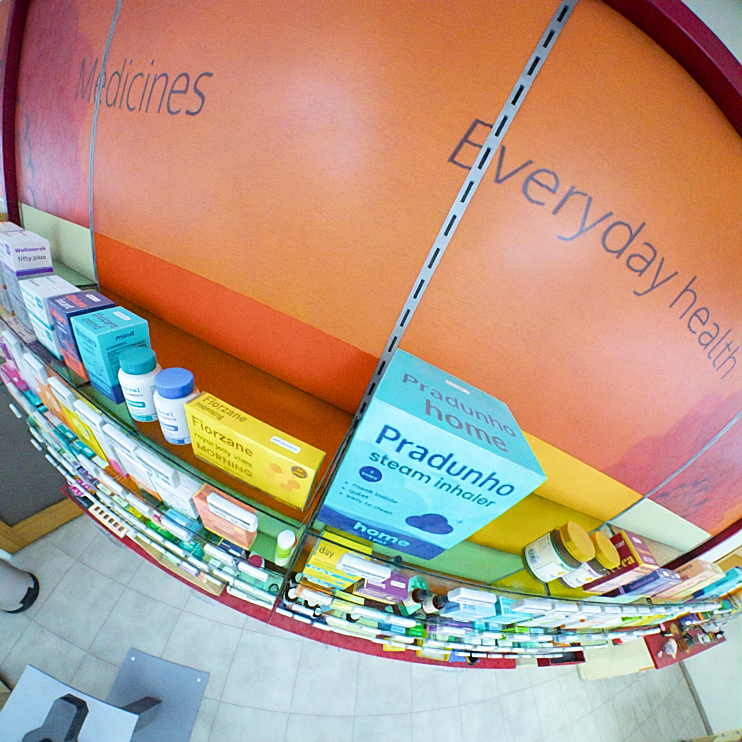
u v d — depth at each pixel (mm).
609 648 1369
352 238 290
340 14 126
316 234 291
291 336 381
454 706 1086
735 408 297
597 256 248
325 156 235
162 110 187
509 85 162
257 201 271
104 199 263
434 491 188
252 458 209
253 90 184
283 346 393
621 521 525
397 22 132
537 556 291
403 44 149
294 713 812
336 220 279
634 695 1220
